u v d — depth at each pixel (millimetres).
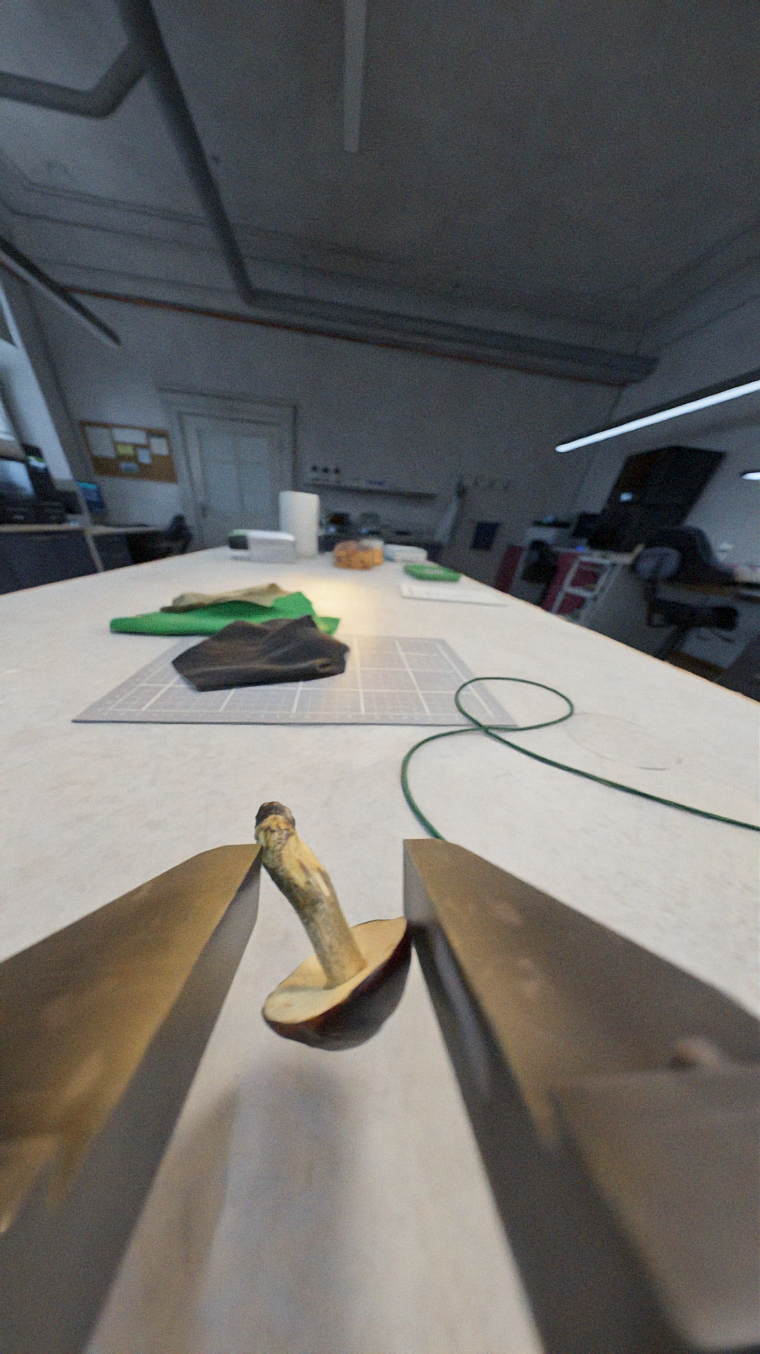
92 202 2294
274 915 122
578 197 1980
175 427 3372
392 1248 67
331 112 1673
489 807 179
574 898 137
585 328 3156
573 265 2470
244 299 2650
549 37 1360
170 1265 64
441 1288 64
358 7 1000
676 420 2956
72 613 424
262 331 3035
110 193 2217
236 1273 64
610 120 1609
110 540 2844
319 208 2194
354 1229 69
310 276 2795
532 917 62
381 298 2945
